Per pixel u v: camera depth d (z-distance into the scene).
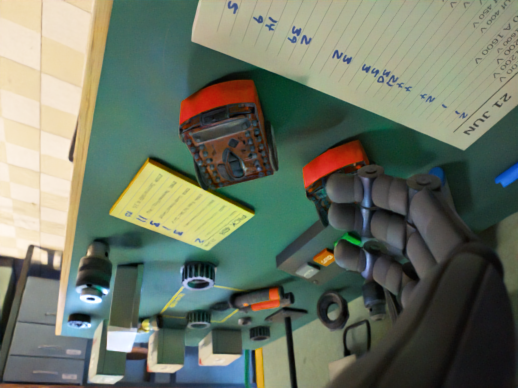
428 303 0.068
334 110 0.289
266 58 0.230
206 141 0.257
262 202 0.392
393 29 0.220
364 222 0.147
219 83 0.248
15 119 1.379
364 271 0.151
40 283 2.111
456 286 0.069
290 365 0.702
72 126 1.439
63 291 0.565
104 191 0.352
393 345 0.058
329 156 0.314
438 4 0.208
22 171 1.634
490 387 0.055
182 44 0.230
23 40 1.118
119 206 0.366
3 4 1.020
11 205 1.846
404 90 0.261
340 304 0.646
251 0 0.198
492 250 0.084
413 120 0.288
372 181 0.132
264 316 0.755
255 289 0.615
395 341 0.060
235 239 0.458
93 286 0.396
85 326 0.670
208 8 0.200
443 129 0.300
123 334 0.461
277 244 0.479
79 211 0.377
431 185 0.116
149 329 0.702
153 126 0.287
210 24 0.208
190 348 3.194
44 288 2.112
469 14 0.214
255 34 0.216
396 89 0.260
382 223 0.139
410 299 0.074
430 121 0.290
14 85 1.252
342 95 0.261
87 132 0.290
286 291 0.637
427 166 0.363
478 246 0.086
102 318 0.683
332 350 0.766
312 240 0.440
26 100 1.310
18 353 1.894
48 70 1.217
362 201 0.138
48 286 2.130
